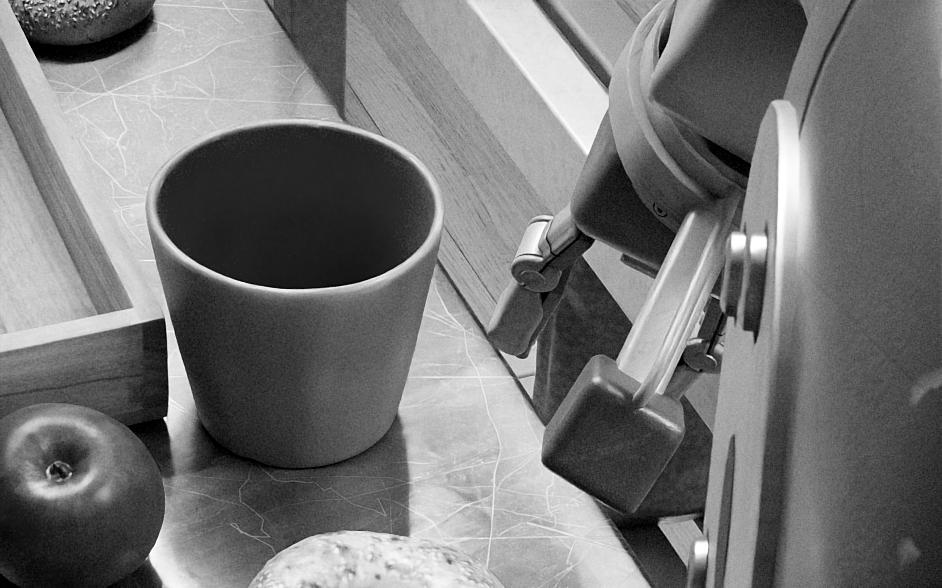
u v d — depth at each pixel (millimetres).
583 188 590
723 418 180
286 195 946
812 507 131
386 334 886
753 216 168
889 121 132
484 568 851
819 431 131
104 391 917
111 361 910
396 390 924
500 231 2495
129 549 844
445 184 2550
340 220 950
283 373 882
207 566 884
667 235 588
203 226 932
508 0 1005
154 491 850
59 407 847
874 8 141
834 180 138
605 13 1002
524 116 974
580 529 913
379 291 864
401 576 843
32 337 893
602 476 527
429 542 858
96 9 1121
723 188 552
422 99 2667
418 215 918
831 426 130
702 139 553
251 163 935
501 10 999
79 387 911
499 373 978
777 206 146
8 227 1010
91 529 830
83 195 961
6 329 960
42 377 901
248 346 875
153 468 854
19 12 1121
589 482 528
